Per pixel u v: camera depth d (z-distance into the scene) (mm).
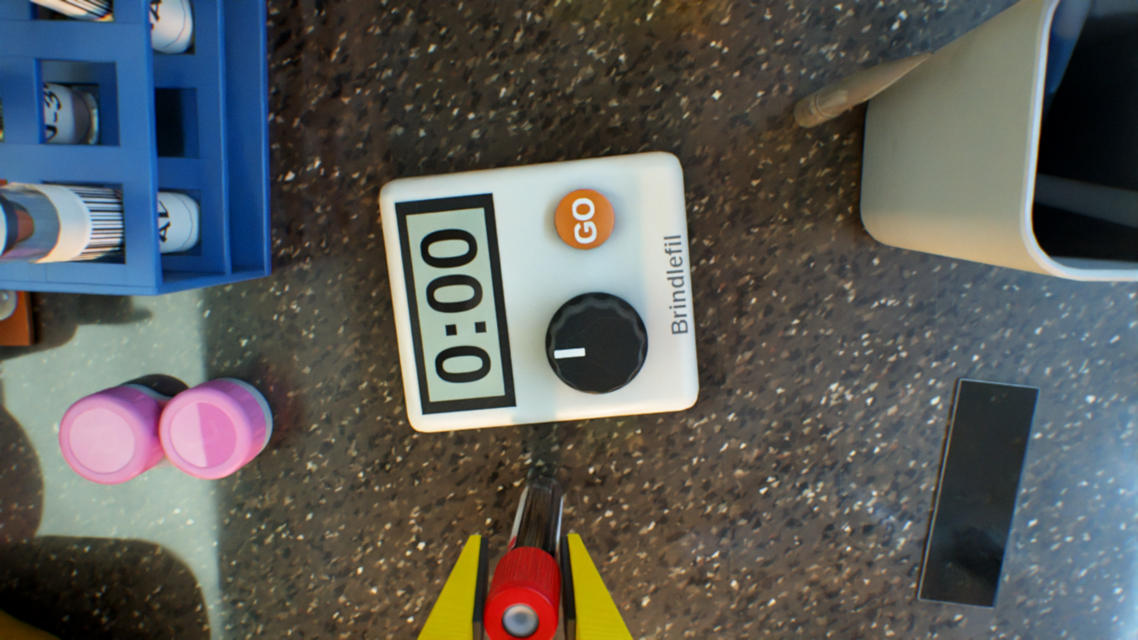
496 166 221
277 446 237
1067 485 230
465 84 218
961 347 225
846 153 217
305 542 241
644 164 199
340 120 221
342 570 242
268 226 224
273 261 228
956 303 223
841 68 214
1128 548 232
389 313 229
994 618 237
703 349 227
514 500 237
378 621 245
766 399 229
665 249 201
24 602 248
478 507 238
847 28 212
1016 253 135
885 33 212
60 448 239
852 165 218
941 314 223
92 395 220
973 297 222
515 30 215
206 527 242
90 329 233
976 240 148
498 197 201
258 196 221
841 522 234
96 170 163
